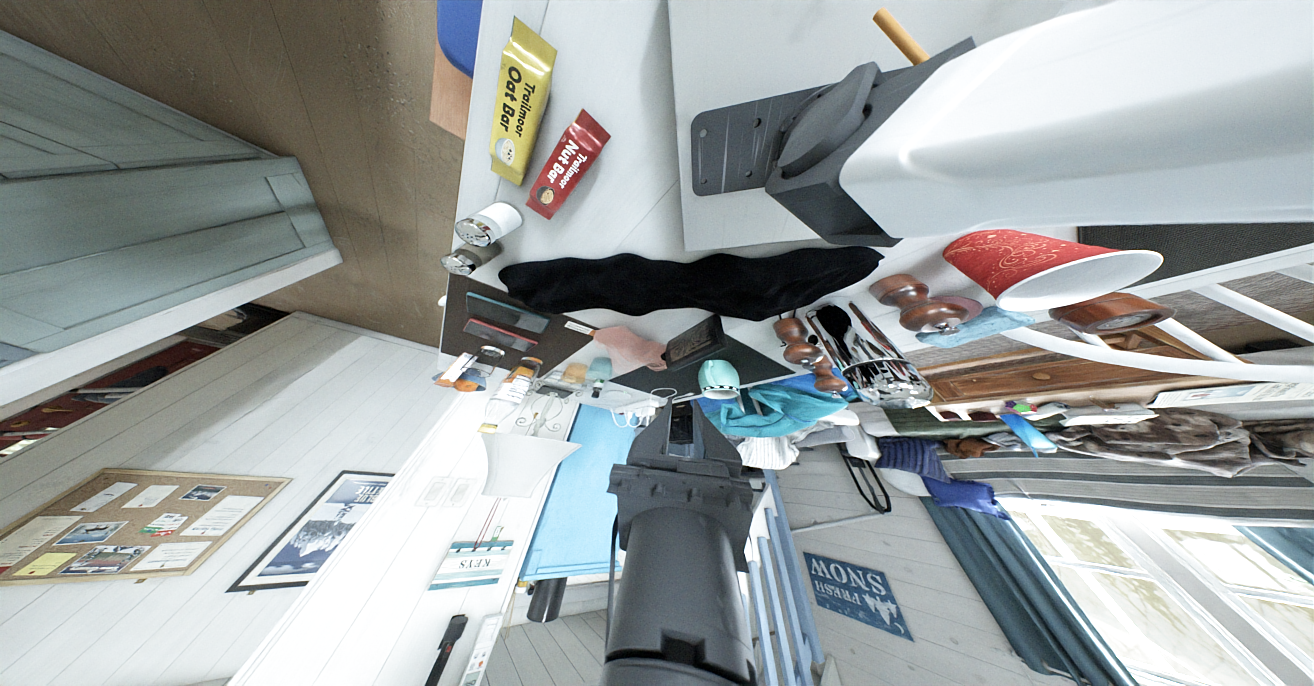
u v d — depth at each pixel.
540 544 1.020
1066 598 1.611
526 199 0.273
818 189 0.111
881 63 0.157
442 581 0.812
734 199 0.239
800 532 2.824
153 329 0.808
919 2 0.137
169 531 1.120
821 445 3.150
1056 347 0.387
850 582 2.334
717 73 0.167
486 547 0.914
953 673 1.764
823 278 0.305
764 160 0.202
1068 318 0.245
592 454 1.363
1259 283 0.950
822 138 0.109
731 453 0.147
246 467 1.329
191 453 1.263
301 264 1.105
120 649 0.953
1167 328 0.336
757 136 0.188
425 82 0.652
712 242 0.283
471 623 0.805
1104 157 0.054
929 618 1.949
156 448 1.218
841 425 1.887
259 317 1.798
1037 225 0.079
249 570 1.169
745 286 0.318
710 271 0.326
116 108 0.636
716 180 0.218
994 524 1.942
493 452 0.631
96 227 0.605
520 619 1.575
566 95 0.194
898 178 0.086
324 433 1.551
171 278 0.781
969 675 1.721
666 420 0.183
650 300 0.366
